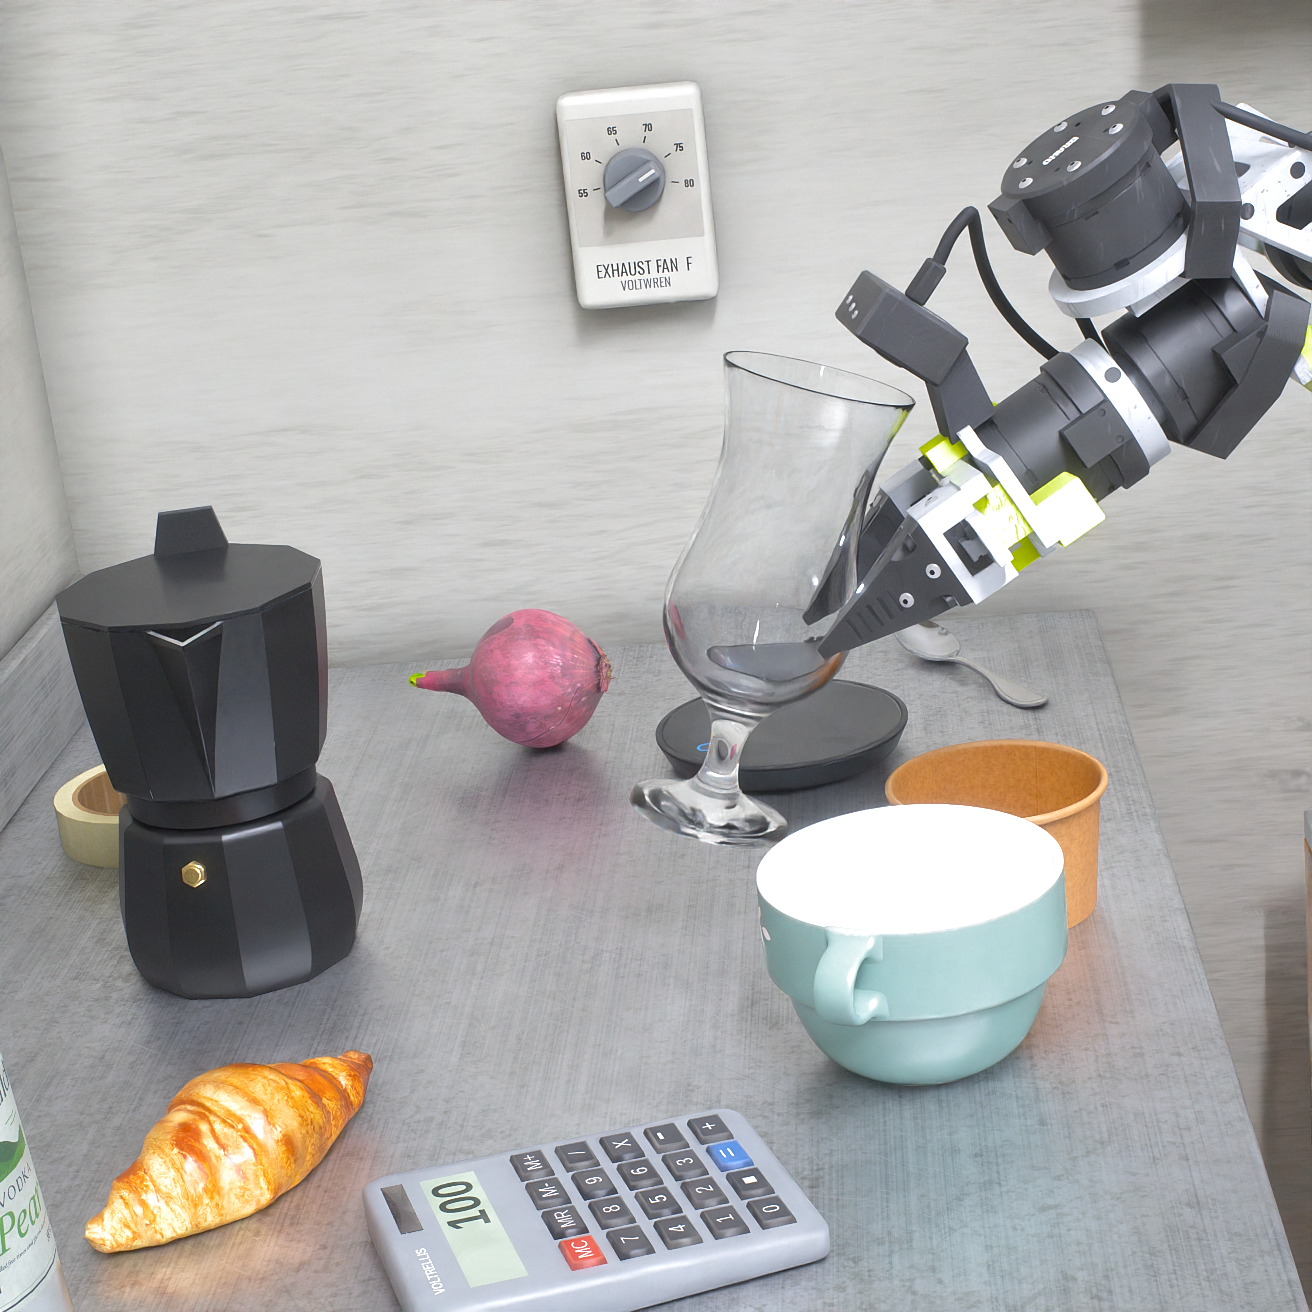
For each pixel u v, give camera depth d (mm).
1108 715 1354
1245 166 1046
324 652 1143
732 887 1198
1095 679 1406
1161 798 1579
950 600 1010
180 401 1533
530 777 1355
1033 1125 968
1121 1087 988
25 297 1510
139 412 1536
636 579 1552
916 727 1366
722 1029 1066
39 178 1494
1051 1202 917
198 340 1520
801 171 1466
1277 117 1441
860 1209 926
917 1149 961
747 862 1223
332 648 1578
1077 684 1402
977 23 1434
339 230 1493
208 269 1505
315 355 1519
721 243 1483
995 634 1492
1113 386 1048
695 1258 880
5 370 1466
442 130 1471
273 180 1486
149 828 1131
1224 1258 873
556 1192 920
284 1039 1099
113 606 1104
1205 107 1023
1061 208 1014
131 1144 1026
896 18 1435
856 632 1036
